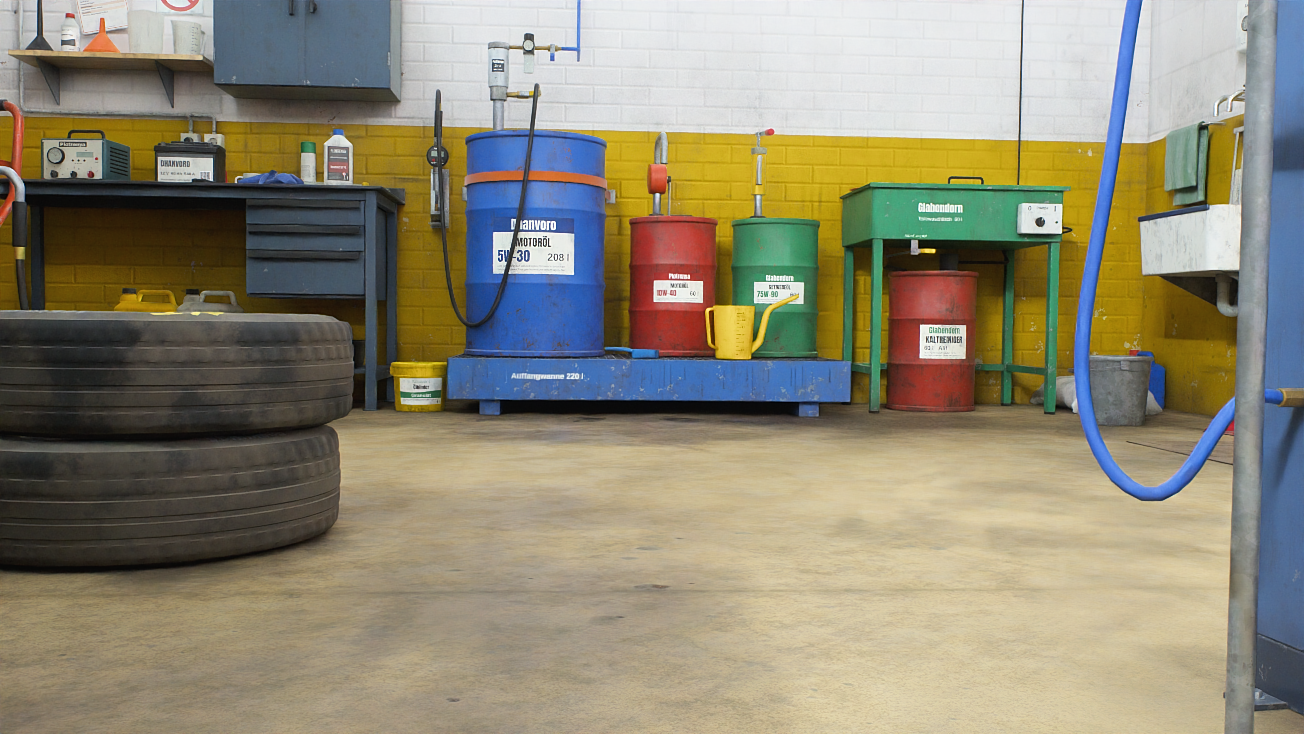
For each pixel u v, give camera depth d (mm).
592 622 1380
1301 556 1077
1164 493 1060
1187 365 4943
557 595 1514
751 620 1398
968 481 2666
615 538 1916
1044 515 2199
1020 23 5239
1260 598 1131
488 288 4489
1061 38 5256
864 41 5190
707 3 5131
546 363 4358
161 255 5003
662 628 1357
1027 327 5301
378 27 4737
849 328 5131
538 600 1486
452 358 4332
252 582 1568
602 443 3403
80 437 1630
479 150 4503
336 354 1848
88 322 1598
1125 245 5319
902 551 1834
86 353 1594
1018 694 1129
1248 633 912
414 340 5098
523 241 4431
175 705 1069
